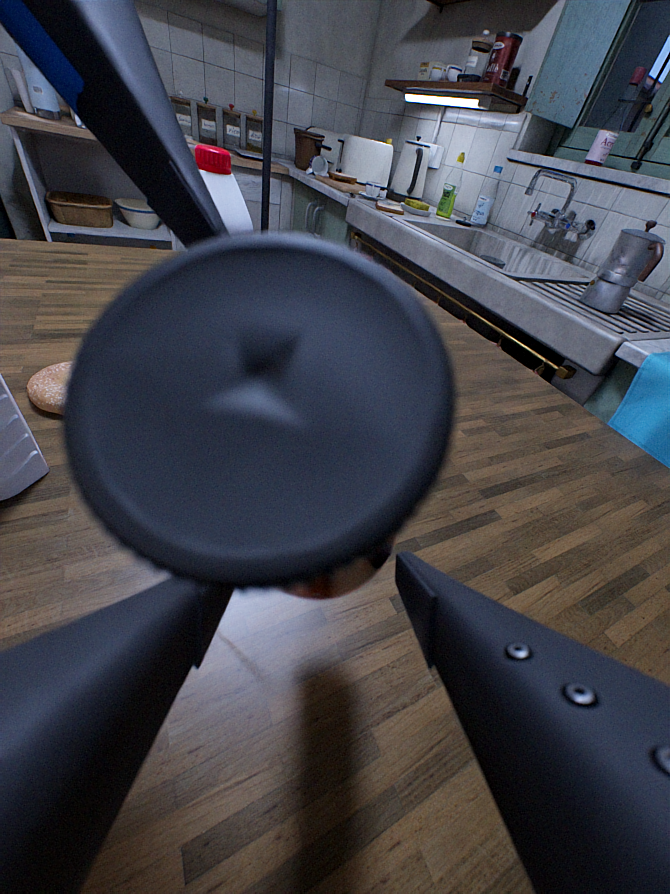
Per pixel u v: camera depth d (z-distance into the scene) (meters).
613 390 0.723
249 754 0.206
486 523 0.378
